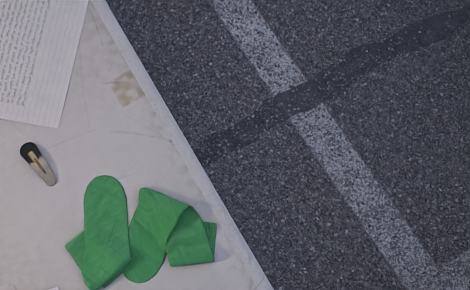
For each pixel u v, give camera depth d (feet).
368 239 5.208
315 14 5.620
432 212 5.264
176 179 2.812
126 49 2.937
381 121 5.423
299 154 5.349
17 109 2.864
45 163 2.793
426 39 5.589
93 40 2.944
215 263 2.738
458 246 5.209
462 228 5.241
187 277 2.723
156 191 2.769
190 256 2.698
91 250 2.715
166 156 2.834
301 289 5.113
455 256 5.191
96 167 2.817
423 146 5.383
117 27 2.963
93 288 2.669
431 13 5.642
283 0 5.643
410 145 5.382
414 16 5.633
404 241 5.209
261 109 5.426
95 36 2.948
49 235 2.750
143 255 2.732
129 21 5.575
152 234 2.751
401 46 5.571
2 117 2.854
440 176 5.330
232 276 2.727
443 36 5.598
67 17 2.963
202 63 5.504
